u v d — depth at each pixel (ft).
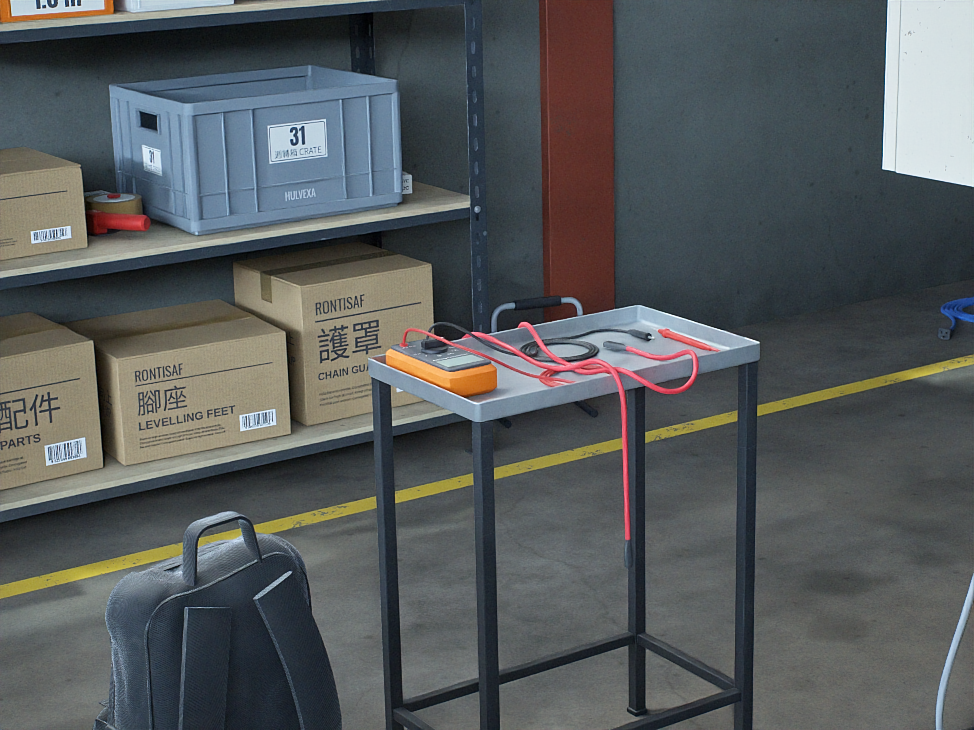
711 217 16.580
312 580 11.585
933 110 7.293
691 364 8.348
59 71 13.092
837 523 12.299
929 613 10.892
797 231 17.171
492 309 15.510
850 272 17.644
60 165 11.958
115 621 6.792
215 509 12.827
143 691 6.821
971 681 10.033
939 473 13.174
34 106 13.048
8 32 11.236
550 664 9.356
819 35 16.819
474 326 13.503
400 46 14.521
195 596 6.866
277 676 7.107
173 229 12.593
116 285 13.659
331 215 12.897
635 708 9.728
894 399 14.846
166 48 13.485
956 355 15.993
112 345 12.620
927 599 11.085
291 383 13.308
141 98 12.649
